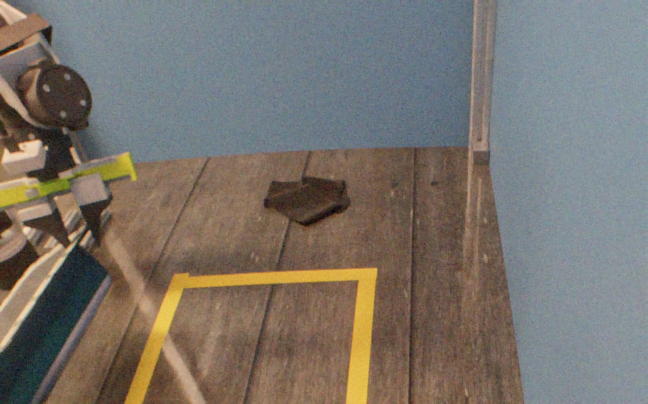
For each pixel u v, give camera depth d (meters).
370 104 1.130
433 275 0.954
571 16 0.450
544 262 0.626
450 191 1.111
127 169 0.625
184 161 1.189
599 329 0.423
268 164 1.173
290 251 0.990
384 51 1.040
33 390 0.580
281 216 1.055
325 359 0.838
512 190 0.852
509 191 0.886
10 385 0.557
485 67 1.046
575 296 0.493
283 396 0.795
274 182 1.114
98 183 0.611
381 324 0.883
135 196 1.106
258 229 1.030
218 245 1.001
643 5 0.293
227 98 1.092
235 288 0.930
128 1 0.922
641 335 0.335
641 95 0.309
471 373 0.827
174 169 1.169
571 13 0.449
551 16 0.525
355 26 0.996
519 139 0.765
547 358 0.626
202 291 0.926
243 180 1.135
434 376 0.823
